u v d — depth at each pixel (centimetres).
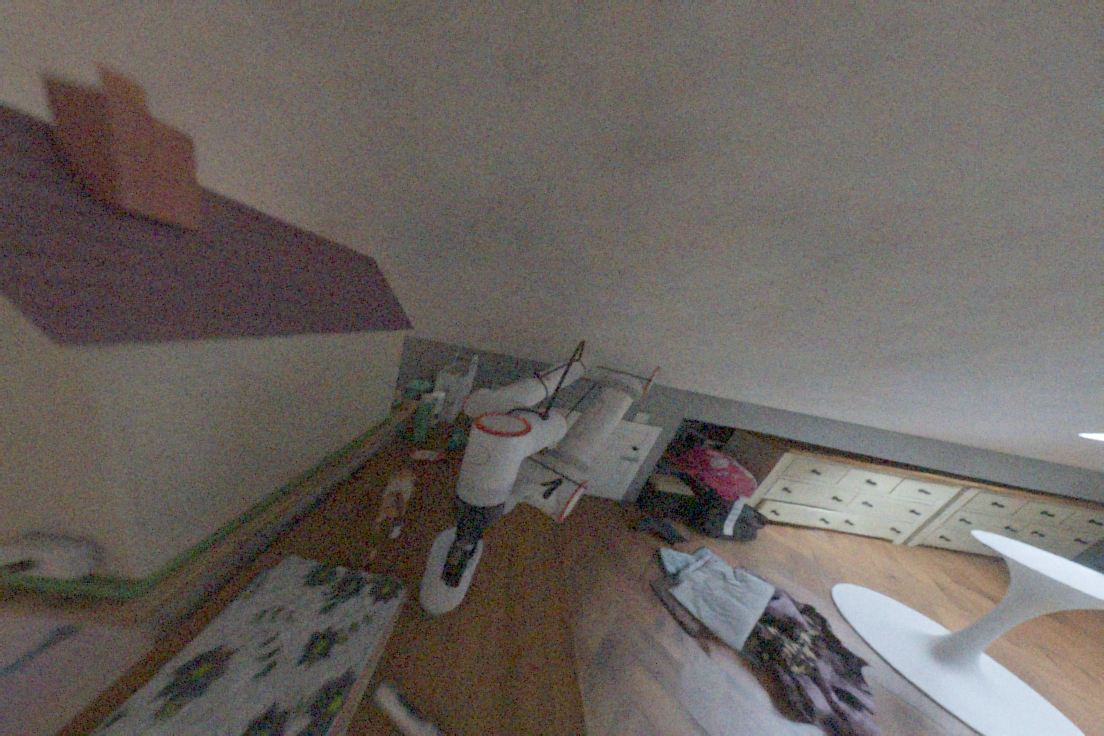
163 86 42.4
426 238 65.2
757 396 133.1
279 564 37.7
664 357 107.6
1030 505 169.0
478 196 51.9
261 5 32.1
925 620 120.6
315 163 50.9
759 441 173.8
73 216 22.1
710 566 120.8
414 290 89.6
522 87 35.4
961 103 30.5
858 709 79.8
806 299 63.9
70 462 24.9
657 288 68.8
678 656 87.1
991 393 92.3
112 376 23.1
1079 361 69.1
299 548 42.6
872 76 29.6
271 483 45.2
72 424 23.5
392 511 40.1
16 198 19.7
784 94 32.1
